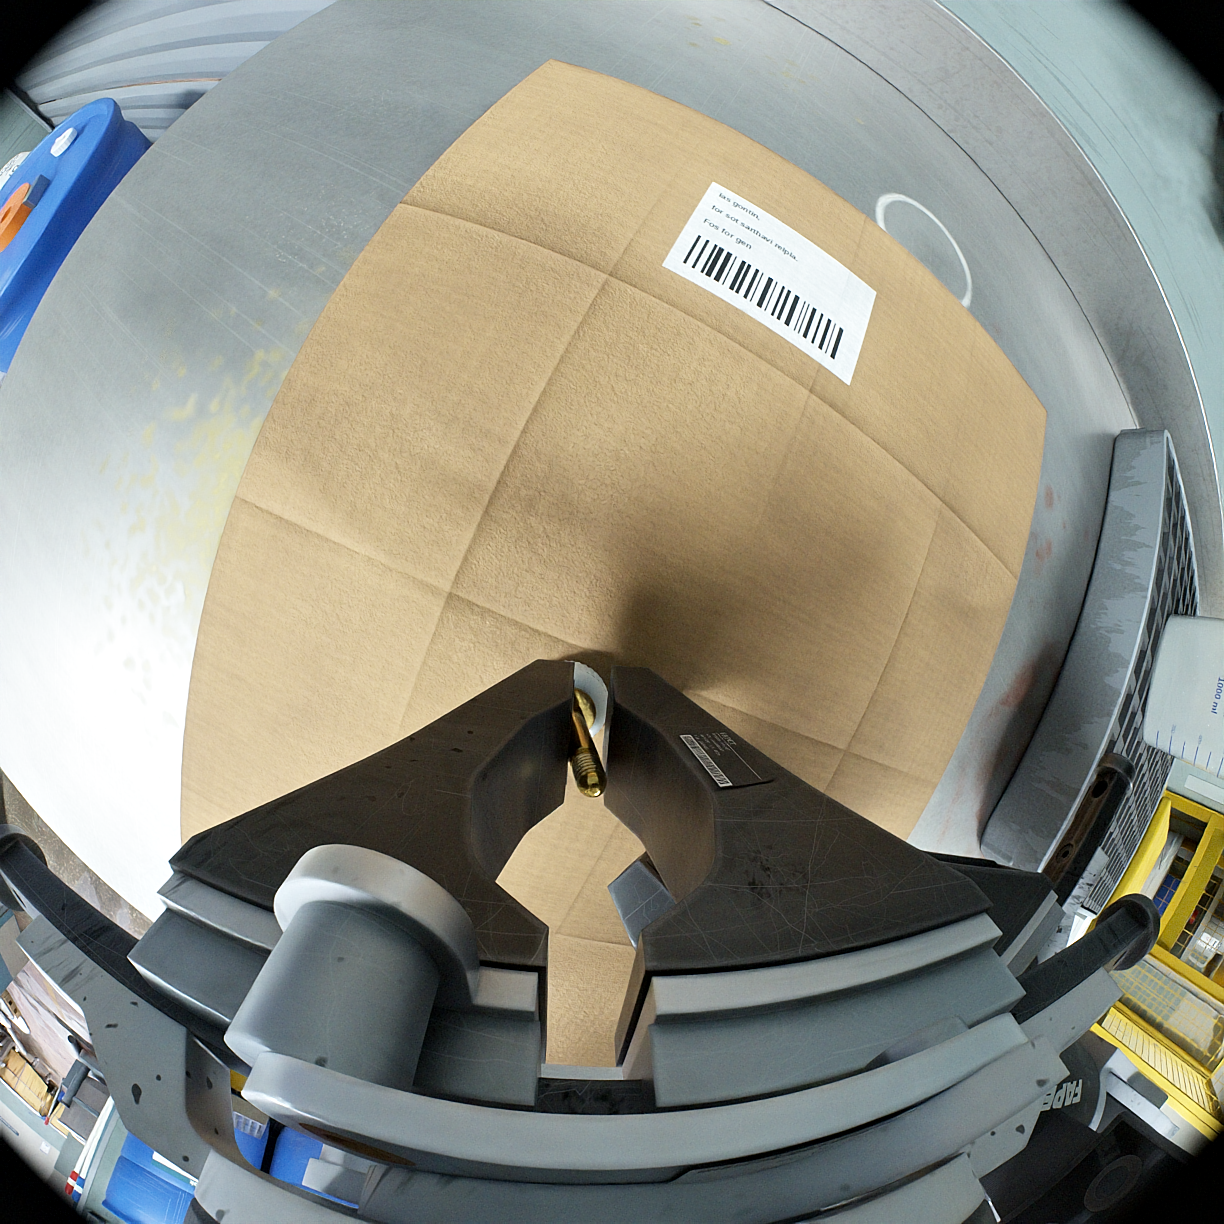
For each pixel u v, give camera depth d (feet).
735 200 0.384
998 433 0.501
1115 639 0.524
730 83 0.359
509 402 0.381
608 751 0.303
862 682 0.497
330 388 0.345
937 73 0.295
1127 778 0.198
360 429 0.358
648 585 0.429
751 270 0.401
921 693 0.523
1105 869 0.692
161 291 0.279
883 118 0.405
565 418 0.392
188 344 0.307
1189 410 0.443
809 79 0.372
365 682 0.391
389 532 0.378
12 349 0.502
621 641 0.432
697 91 0.357
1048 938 0.174
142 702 0.350
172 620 0.350
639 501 0.416
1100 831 0.198
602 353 0.389
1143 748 0.598
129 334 0.278
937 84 0.322
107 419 0.291
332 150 0.294
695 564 0.435
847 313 0.429
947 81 0.300
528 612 0.412
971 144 0.412
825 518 0.456
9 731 0.279
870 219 0.416
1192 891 1.135
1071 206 0.357
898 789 0.543
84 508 0.299
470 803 0.172
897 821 0.555
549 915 0.465
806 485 0.446
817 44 0.354
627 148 0.351
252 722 0.372
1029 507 0.534
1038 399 0.518
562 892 0.462
